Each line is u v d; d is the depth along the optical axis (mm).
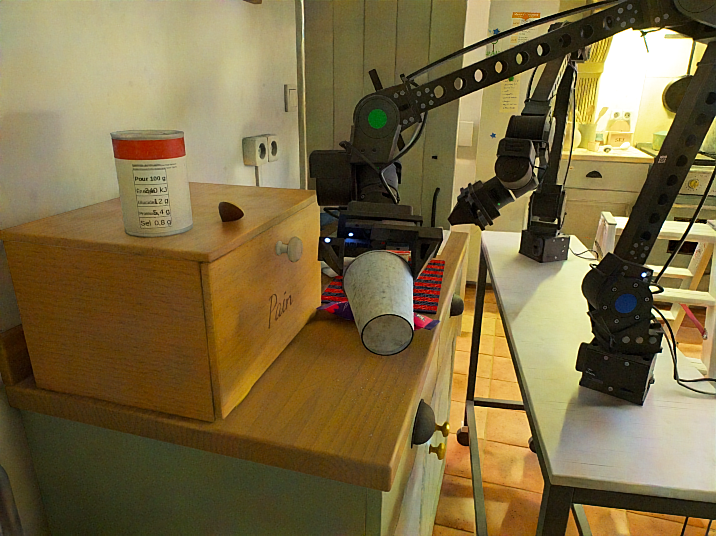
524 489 1686
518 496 1654
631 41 3289
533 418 721
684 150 664
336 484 566
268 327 682
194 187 838
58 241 559
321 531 596
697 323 2003
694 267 2116
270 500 603
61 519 735
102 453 662
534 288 1164
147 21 871
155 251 529
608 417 708
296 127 1517
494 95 2977
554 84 1003
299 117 1518
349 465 539
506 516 1576
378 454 545
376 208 640
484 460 1815
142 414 606
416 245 627
